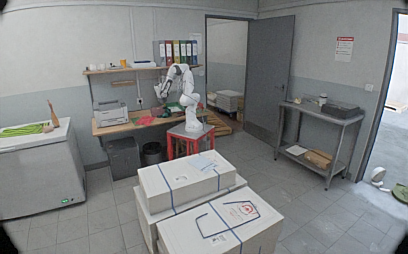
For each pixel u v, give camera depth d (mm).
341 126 2015
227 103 4651
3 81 1918
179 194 1311
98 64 2404
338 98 2437
